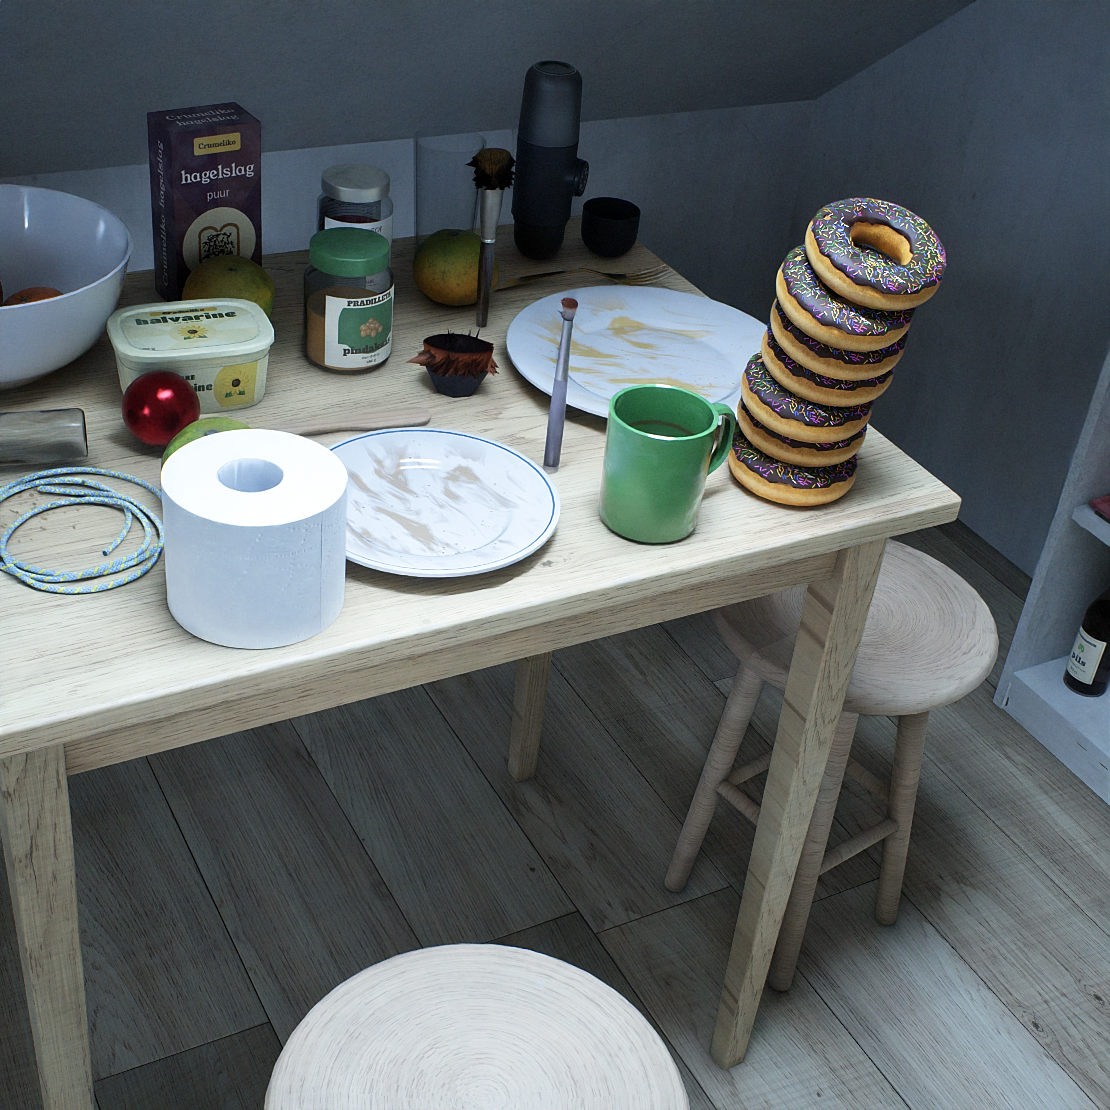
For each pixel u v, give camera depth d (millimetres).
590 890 1932
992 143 2464
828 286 1155
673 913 1914
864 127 2718
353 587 1129
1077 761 2183
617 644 2334
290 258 1558
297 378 1366
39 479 1203
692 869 1977
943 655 1633
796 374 1206
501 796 2050
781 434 1231
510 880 1933
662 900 1930
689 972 1842
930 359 2689
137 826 1948
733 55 2428
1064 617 2242
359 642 1080
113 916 1830
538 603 1139
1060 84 2322
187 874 1892
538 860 1965
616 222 1595
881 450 1360
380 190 1438
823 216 1168
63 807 1078
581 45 2212
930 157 2591
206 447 1078
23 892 1104
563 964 1254
